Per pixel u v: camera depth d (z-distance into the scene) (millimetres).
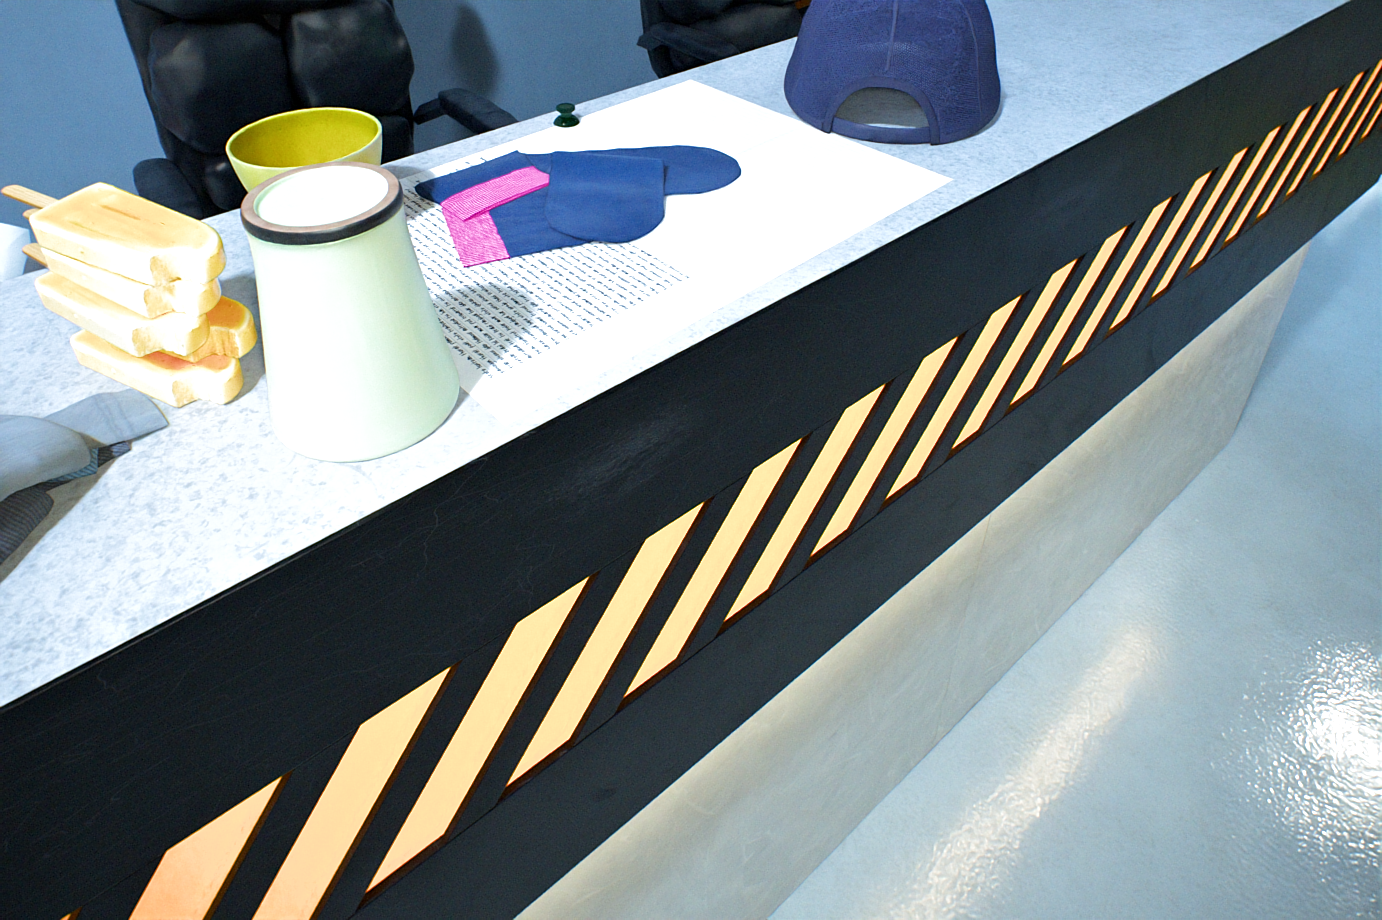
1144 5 1120
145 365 508
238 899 485
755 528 690
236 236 665
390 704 501
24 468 423
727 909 1124
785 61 964
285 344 446
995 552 1248
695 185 721
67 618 392
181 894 467
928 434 840
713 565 682
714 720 771
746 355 588
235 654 419
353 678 475
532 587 541
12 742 365
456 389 507
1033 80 913
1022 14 1094
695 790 925
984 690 1499
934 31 756
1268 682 1529
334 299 433
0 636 385
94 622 391
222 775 443
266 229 418
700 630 694
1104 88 893
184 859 459
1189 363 1517
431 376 481
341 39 1827
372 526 442
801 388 649
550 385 520
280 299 436
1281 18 1073
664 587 637
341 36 1826
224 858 476
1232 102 995
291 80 1839
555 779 644
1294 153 1262
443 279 614
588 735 650
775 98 878
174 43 1674
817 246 646
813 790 1154
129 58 1912
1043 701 1504
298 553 422
